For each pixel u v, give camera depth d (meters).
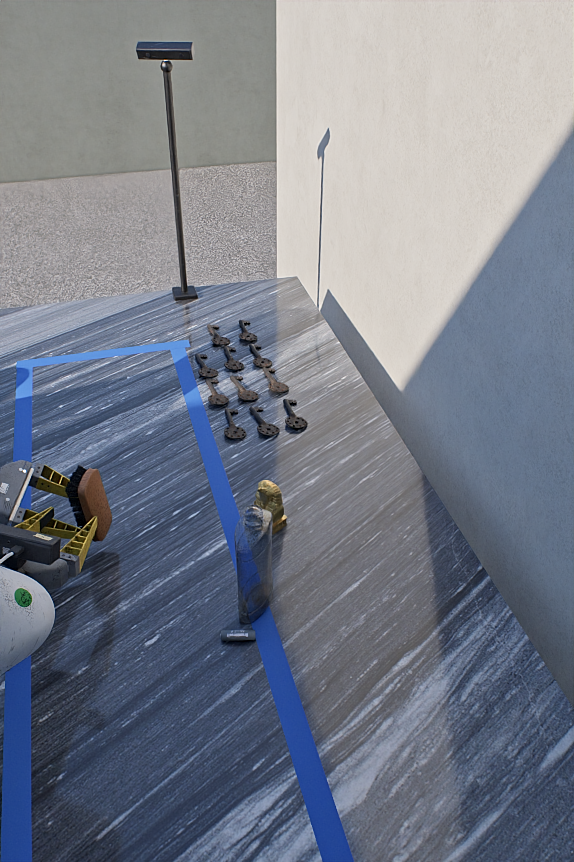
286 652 1.047
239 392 1.564
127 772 0.901
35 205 5.046
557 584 1.177
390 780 0.895
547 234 1.061
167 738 0.938
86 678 1.009
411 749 0.928
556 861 0.818
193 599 1.123
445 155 1.325
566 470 1.106
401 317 1.644
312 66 1.976
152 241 4.534
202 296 1.947
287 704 0.979
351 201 1.843
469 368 1.363
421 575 1.165
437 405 1.527
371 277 1.789
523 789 0.886
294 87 2.167
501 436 1.285
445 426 1.505
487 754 0.923
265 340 1.761
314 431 1.470
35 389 1.586
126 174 5.592
